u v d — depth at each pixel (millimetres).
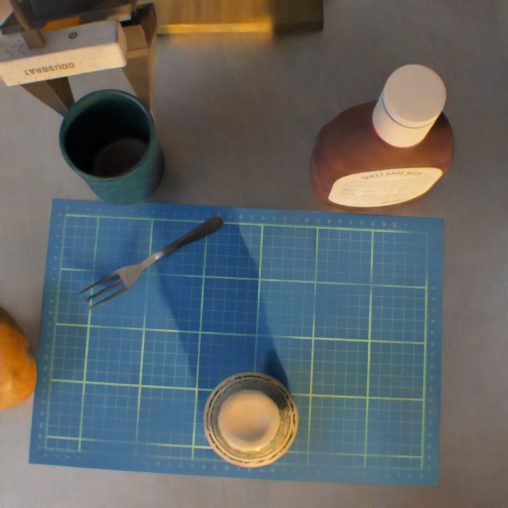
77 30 566
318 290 741
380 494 709
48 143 771
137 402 721
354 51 790
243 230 752
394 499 708
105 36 559
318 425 718
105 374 726
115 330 734
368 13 798
